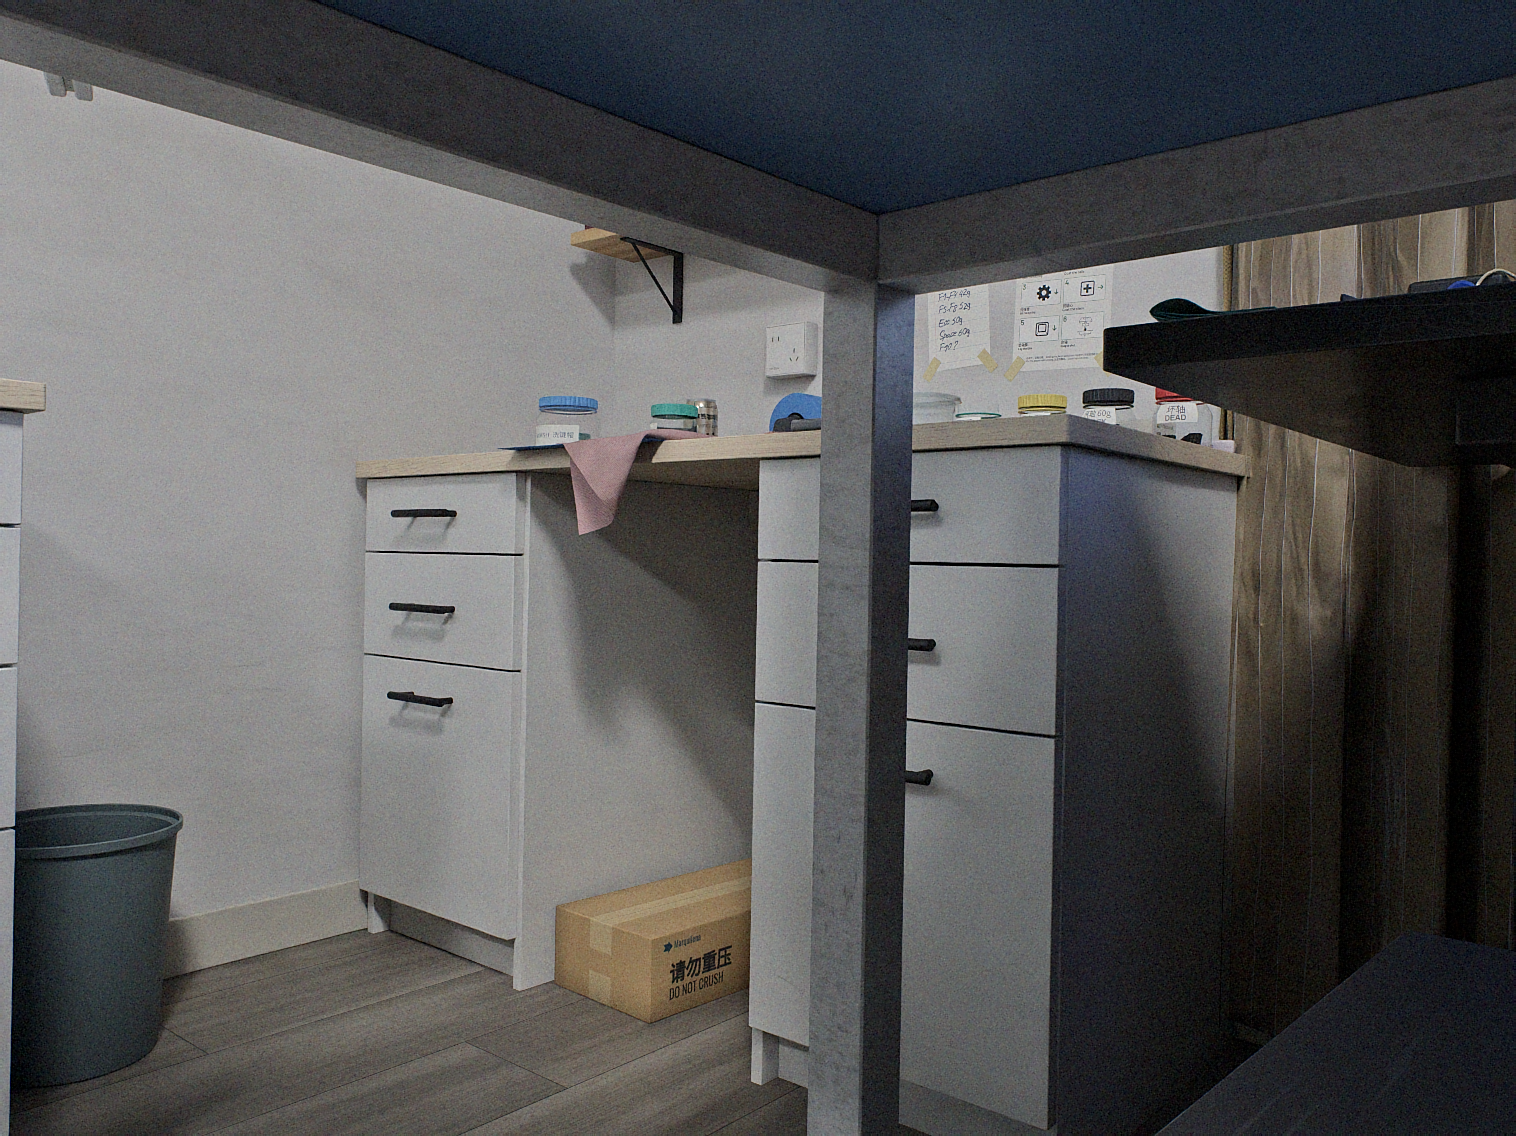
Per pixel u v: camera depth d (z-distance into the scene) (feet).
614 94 1.729
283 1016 5.033
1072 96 1.703
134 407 5.338
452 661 5.635
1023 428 3.690
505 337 6.904
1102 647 3.896
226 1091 4.329
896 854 2.374
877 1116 2.339
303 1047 4.724
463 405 6.689
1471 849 4.324
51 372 5.077
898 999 2.386
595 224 1.926
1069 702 3.715
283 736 5.901
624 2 1.441
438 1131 4.061
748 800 6.573
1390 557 4.476
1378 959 1.088
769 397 6.731
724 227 1.983
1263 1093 0.806
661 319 7.290
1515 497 4.144
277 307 5.844
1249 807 4.846
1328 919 4.520
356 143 1.564
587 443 4.800
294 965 5.651
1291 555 4.665
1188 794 4.507
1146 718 4.186
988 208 2.133
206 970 5.561
